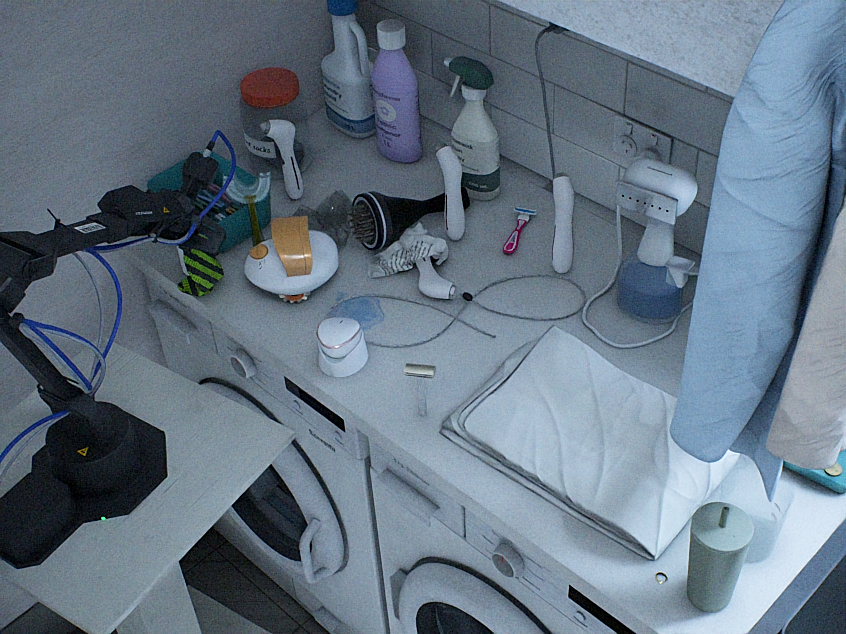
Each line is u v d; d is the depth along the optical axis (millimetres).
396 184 2193
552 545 1576
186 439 1817
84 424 1674
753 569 1535
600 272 1984
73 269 2116
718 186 1147
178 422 1844
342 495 2073
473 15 2096
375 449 1867
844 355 1112
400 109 2158
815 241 1140
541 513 1616
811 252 1145
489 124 2053
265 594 2620
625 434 1672
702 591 1459
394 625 2225
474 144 2065
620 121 1961
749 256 1155
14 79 1852
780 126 1055
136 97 2045
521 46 2050
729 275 1187
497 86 2150
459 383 1806
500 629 1787
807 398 1155
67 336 1519
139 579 1628
